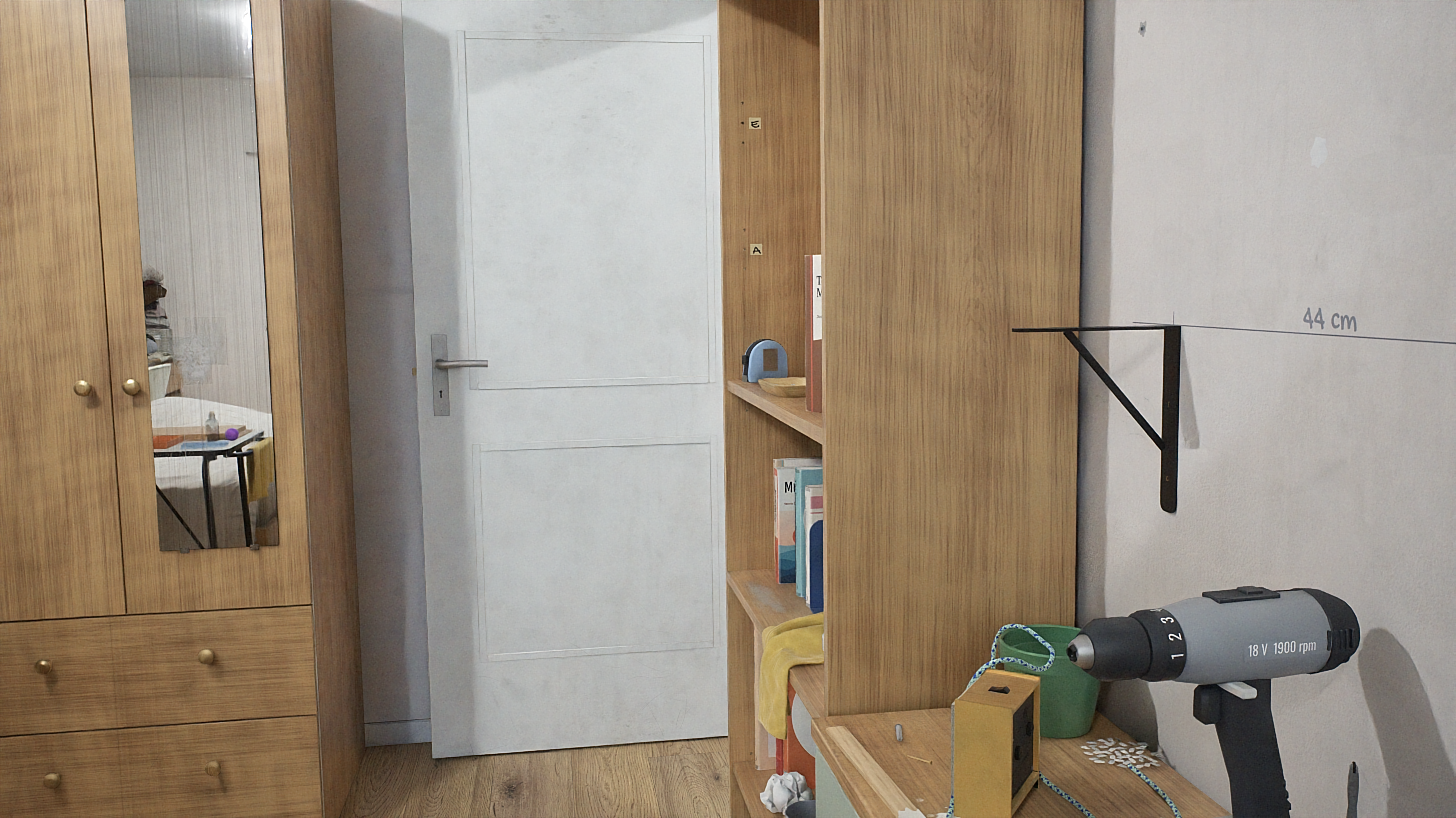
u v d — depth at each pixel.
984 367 1.246
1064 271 1.250
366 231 3.017
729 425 1.924
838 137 1.197
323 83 2.805
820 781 1.208
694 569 3.094
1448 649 0.771
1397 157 0.804
